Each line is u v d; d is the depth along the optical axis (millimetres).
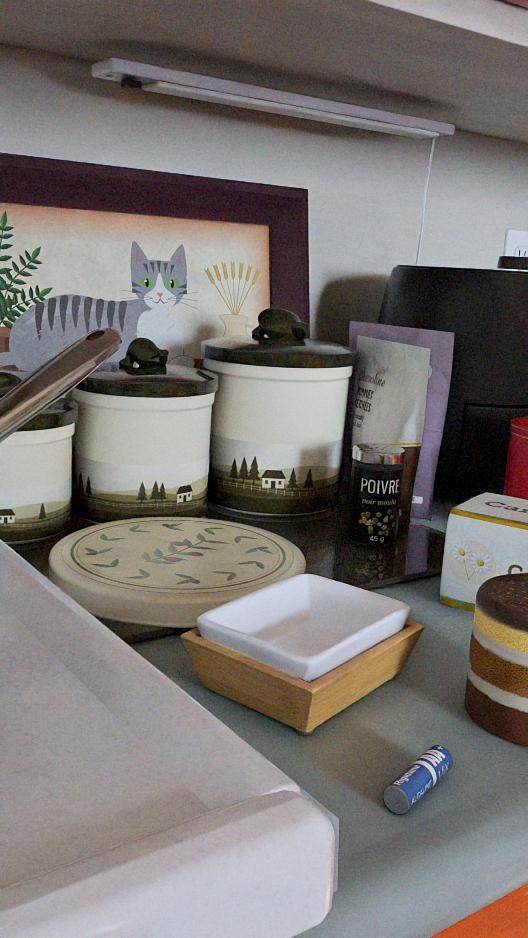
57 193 878
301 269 1043
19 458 730
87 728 358
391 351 851
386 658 527
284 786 310
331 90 973
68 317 908
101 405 780
